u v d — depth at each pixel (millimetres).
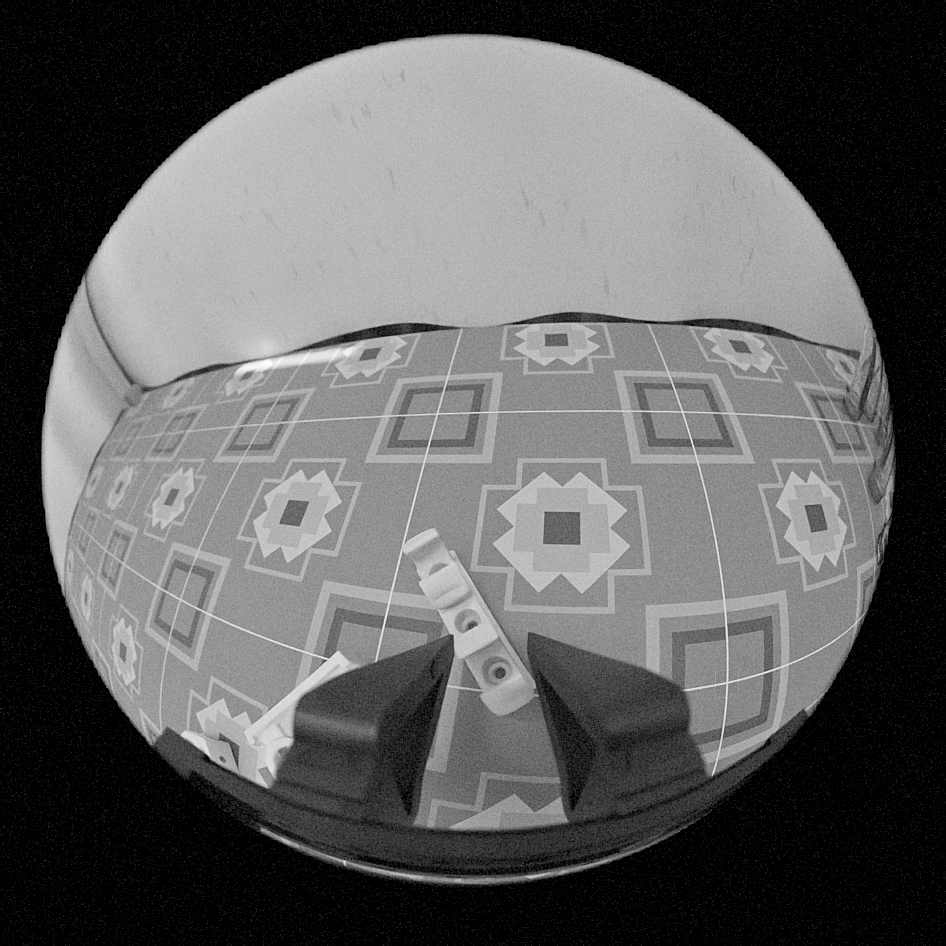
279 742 106
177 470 264
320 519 199
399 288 293
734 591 129
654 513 163
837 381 183
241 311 301
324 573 177
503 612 150
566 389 227
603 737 52
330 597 168
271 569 183
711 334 240
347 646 150
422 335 302
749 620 118
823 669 77
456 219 219
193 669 146
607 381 225
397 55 101
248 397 306
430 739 88
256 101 115
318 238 254
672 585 139
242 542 199
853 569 102
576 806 56
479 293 267
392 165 195
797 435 167
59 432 251
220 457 258
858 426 152
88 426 342
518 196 206
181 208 194
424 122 159
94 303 276
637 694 58
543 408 220
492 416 224
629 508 168
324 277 285
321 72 110
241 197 205
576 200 207
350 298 305
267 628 160
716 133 111
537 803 93
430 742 87
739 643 113
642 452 186
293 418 266
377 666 86
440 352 279
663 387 213
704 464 173
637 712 53
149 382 421
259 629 160
